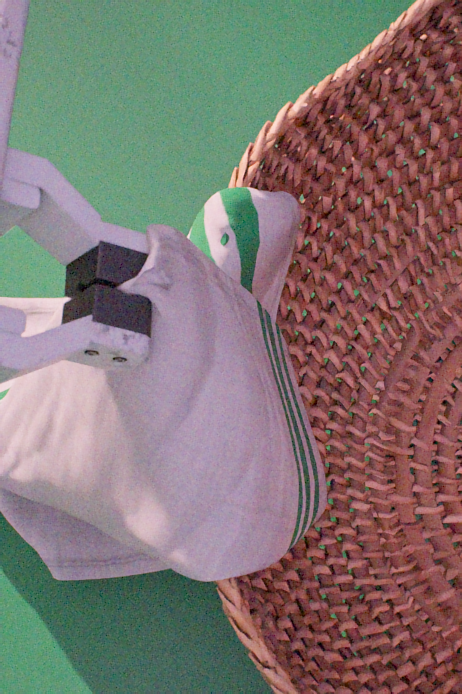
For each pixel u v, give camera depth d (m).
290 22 0.507
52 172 0.257
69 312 0.268
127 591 0.437
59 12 0.511
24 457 0.369
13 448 0.375
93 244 0.263
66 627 0.433
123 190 0.485
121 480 0.310
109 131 0.493
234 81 0.499
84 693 0.426
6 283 0.474
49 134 0.493
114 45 0.505
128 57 0.503
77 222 0.259
